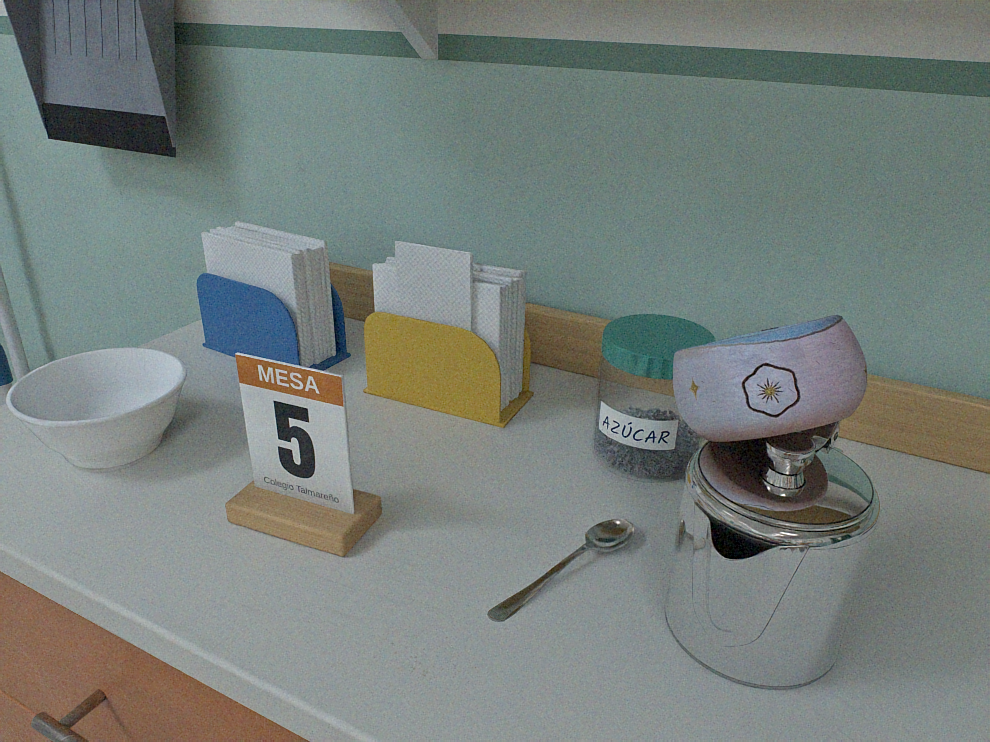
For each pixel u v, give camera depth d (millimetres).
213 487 597
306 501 553
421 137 809
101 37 919
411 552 533
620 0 662
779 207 667
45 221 1186
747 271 702
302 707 418
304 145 887
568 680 436
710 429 423
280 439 538
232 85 903
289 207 935
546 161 753
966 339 637
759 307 709
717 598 405
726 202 686
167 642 463
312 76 844
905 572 522
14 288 1304
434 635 465
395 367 712
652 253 738
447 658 449
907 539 554
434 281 663
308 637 461
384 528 556
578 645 460
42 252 1222
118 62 916
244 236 766
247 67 882
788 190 658
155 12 842
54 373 653
